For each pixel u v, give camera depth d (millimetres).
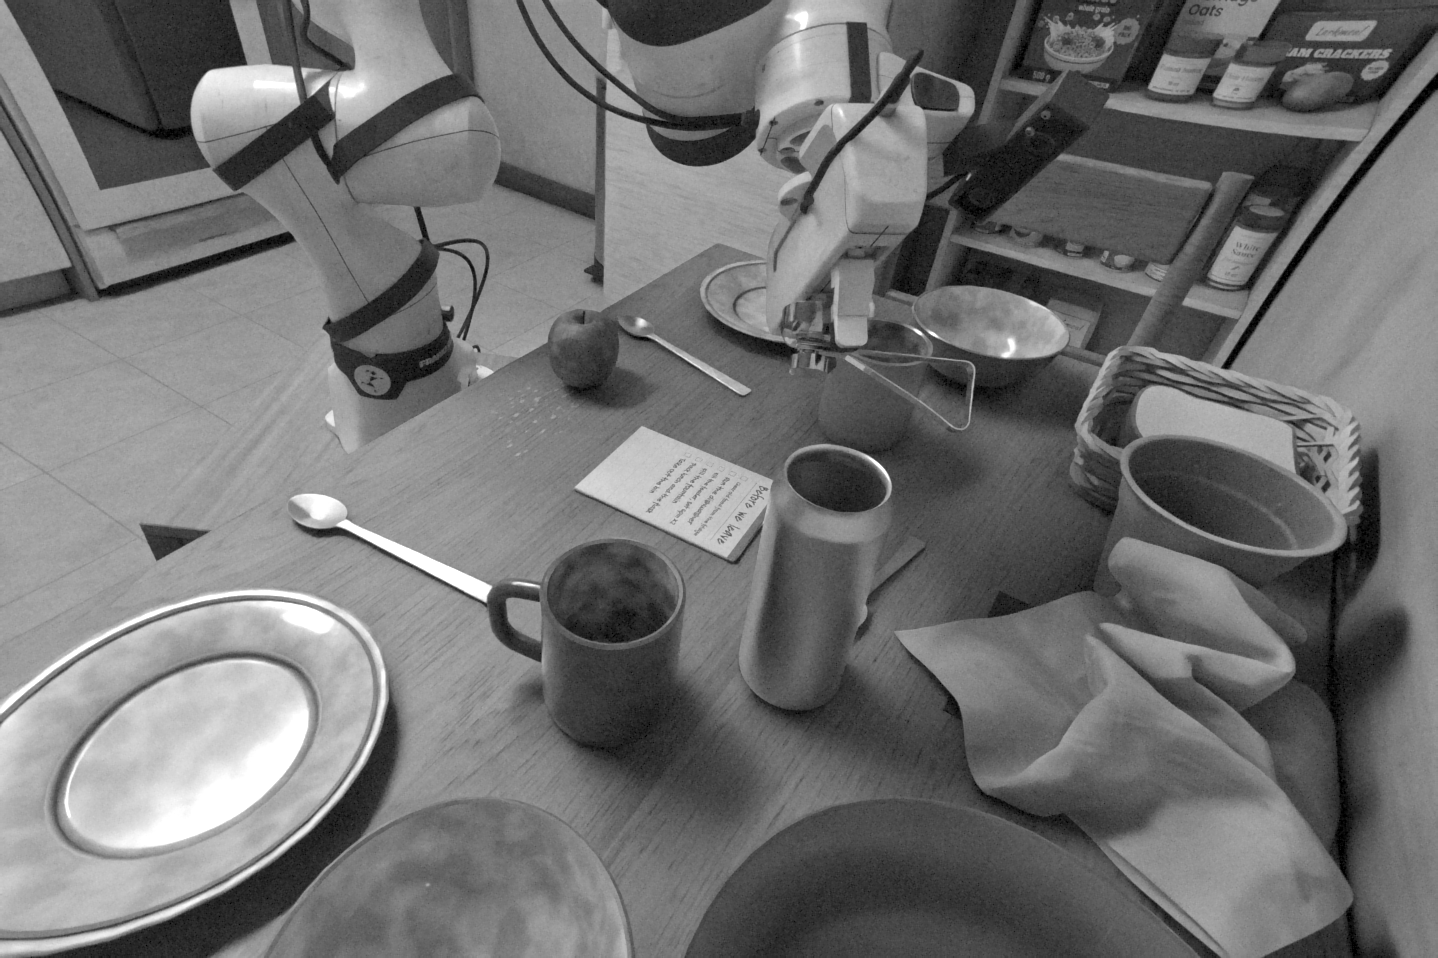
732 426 738
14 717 454
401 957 376
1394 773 470
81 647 485
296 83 689
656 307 909
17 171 1995
